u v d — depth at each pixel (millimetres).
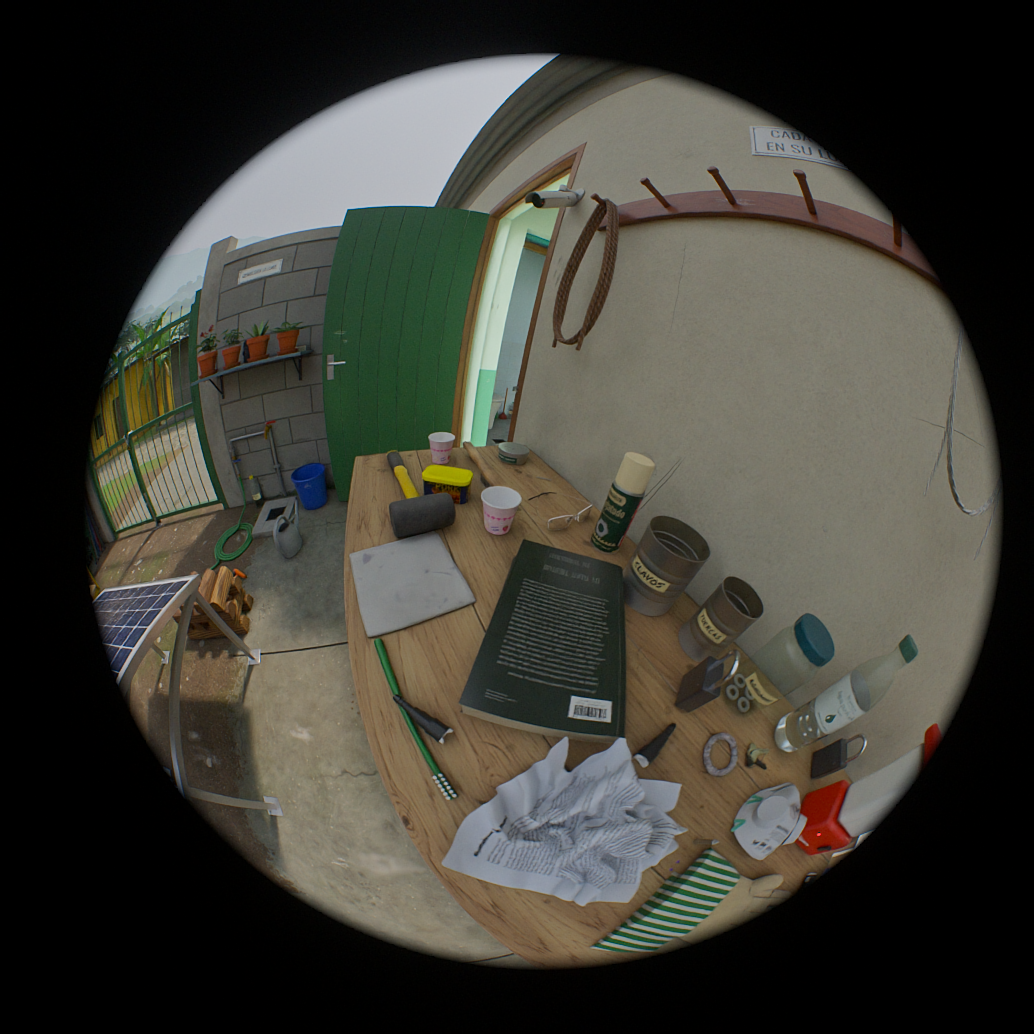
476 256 1007
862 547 167
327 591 1021
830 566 212
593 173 313
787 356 219
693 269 284
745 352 273
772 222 117
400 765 138
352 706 653
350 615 249
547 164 411
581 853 75
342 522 1436
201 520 873
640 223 314
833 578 207
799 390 221
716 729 204
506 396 3730
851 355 132
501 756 173
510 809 126
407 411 1447
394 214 633
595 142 223
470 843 85
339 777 393
